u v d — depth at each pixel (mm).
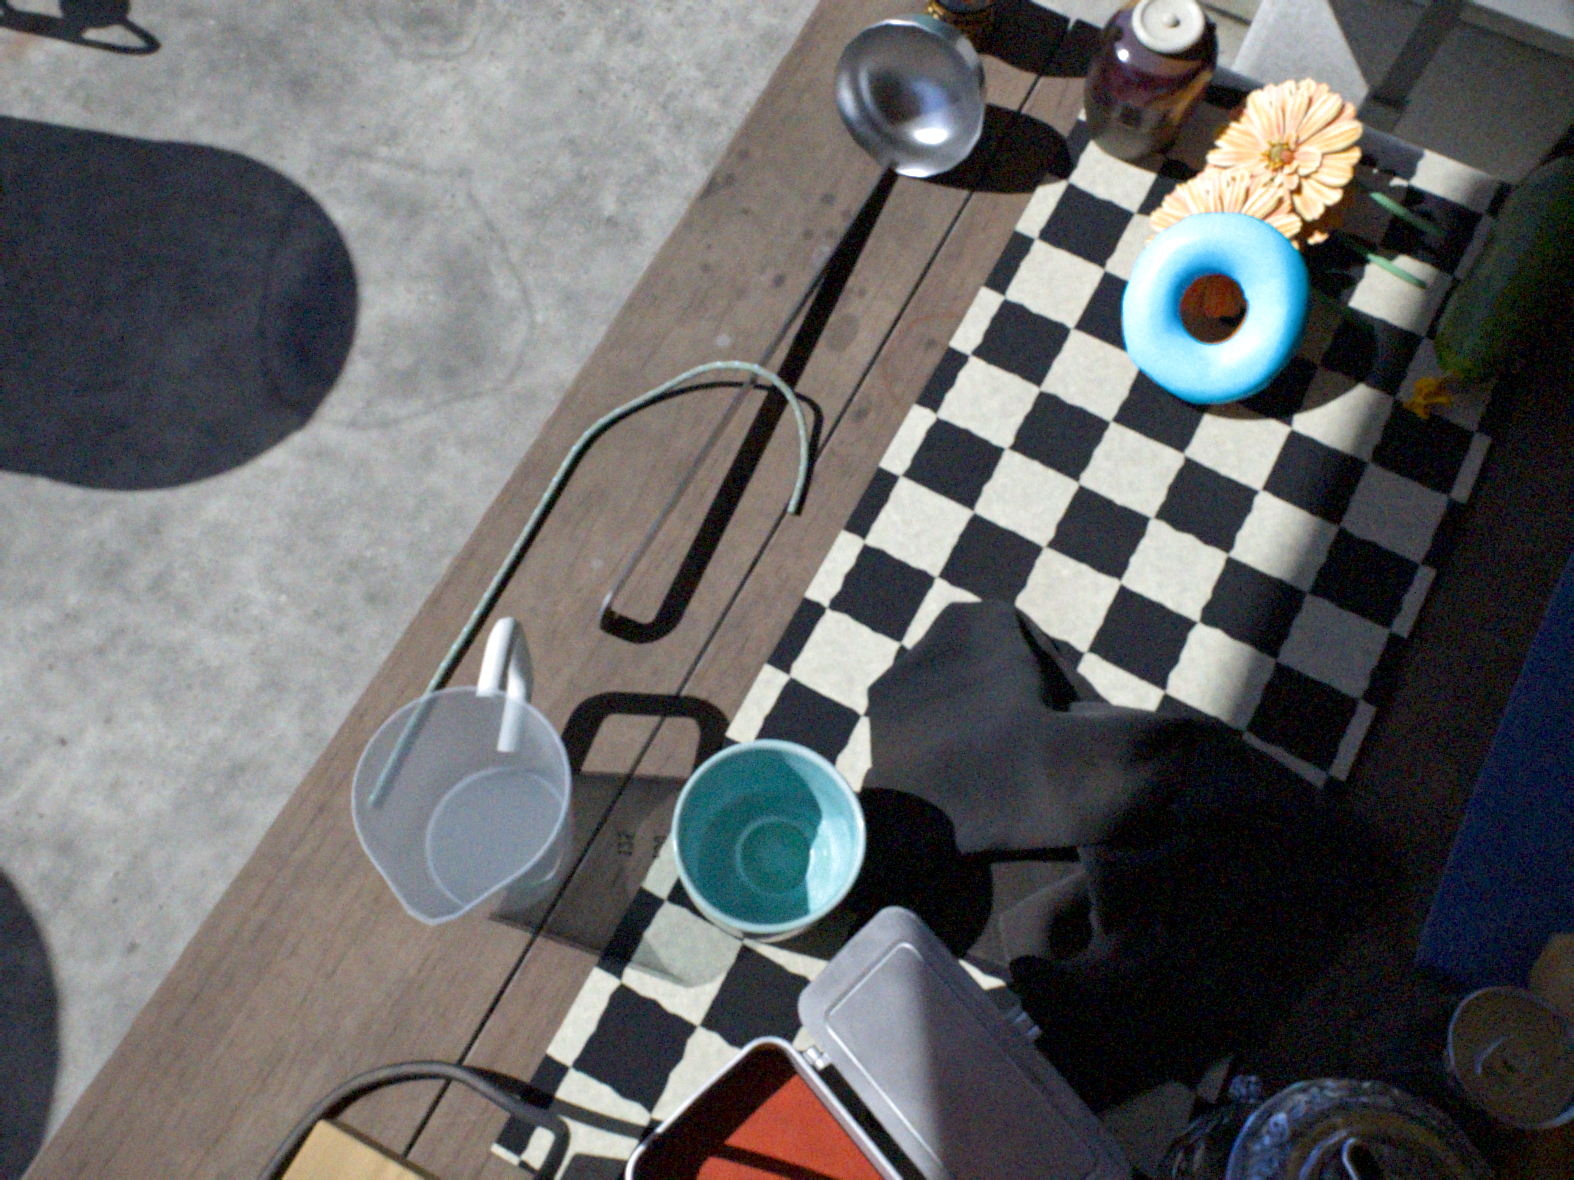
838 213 891
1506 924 755
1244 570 814
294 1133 704
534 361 1706
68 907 1488
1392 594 812
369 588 1607
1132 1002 716
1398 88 1302
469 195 1778
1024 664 764
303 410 1677
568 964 738
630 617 801
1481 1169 581
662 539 817
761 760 716
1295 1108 584
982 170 905
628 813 764
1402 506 830
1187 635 800
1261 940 745
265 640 1584
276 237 1751
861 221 889
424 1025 727
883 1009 664
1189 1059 726
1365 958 751
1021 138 913
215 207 1761
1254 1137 584
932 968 645
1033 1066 627
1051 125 916
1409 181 899
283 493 1642
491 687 678
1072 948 732
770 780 745
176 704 1559
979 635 792
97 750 1541
